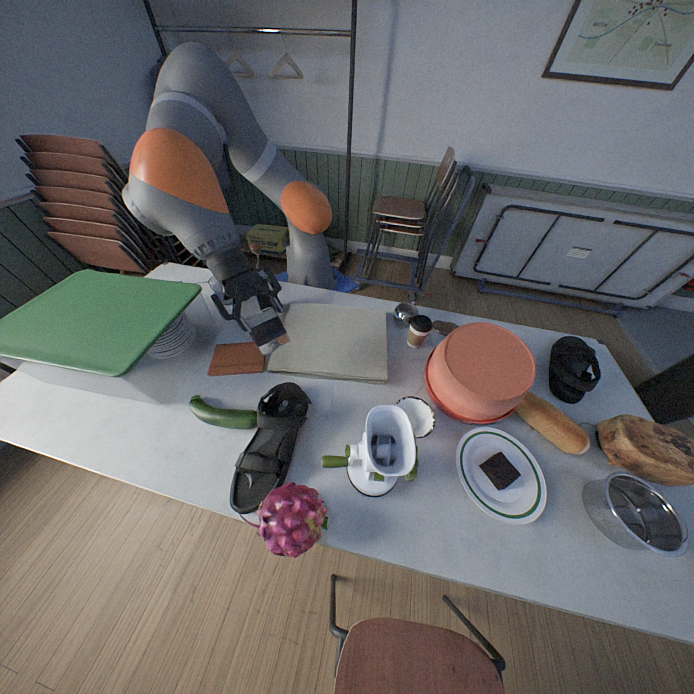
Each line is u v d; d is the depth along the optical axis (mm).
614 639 821
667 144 1457
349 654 519
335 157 1934
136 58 1368
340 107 1694
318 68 1564
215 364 679
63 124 1135
